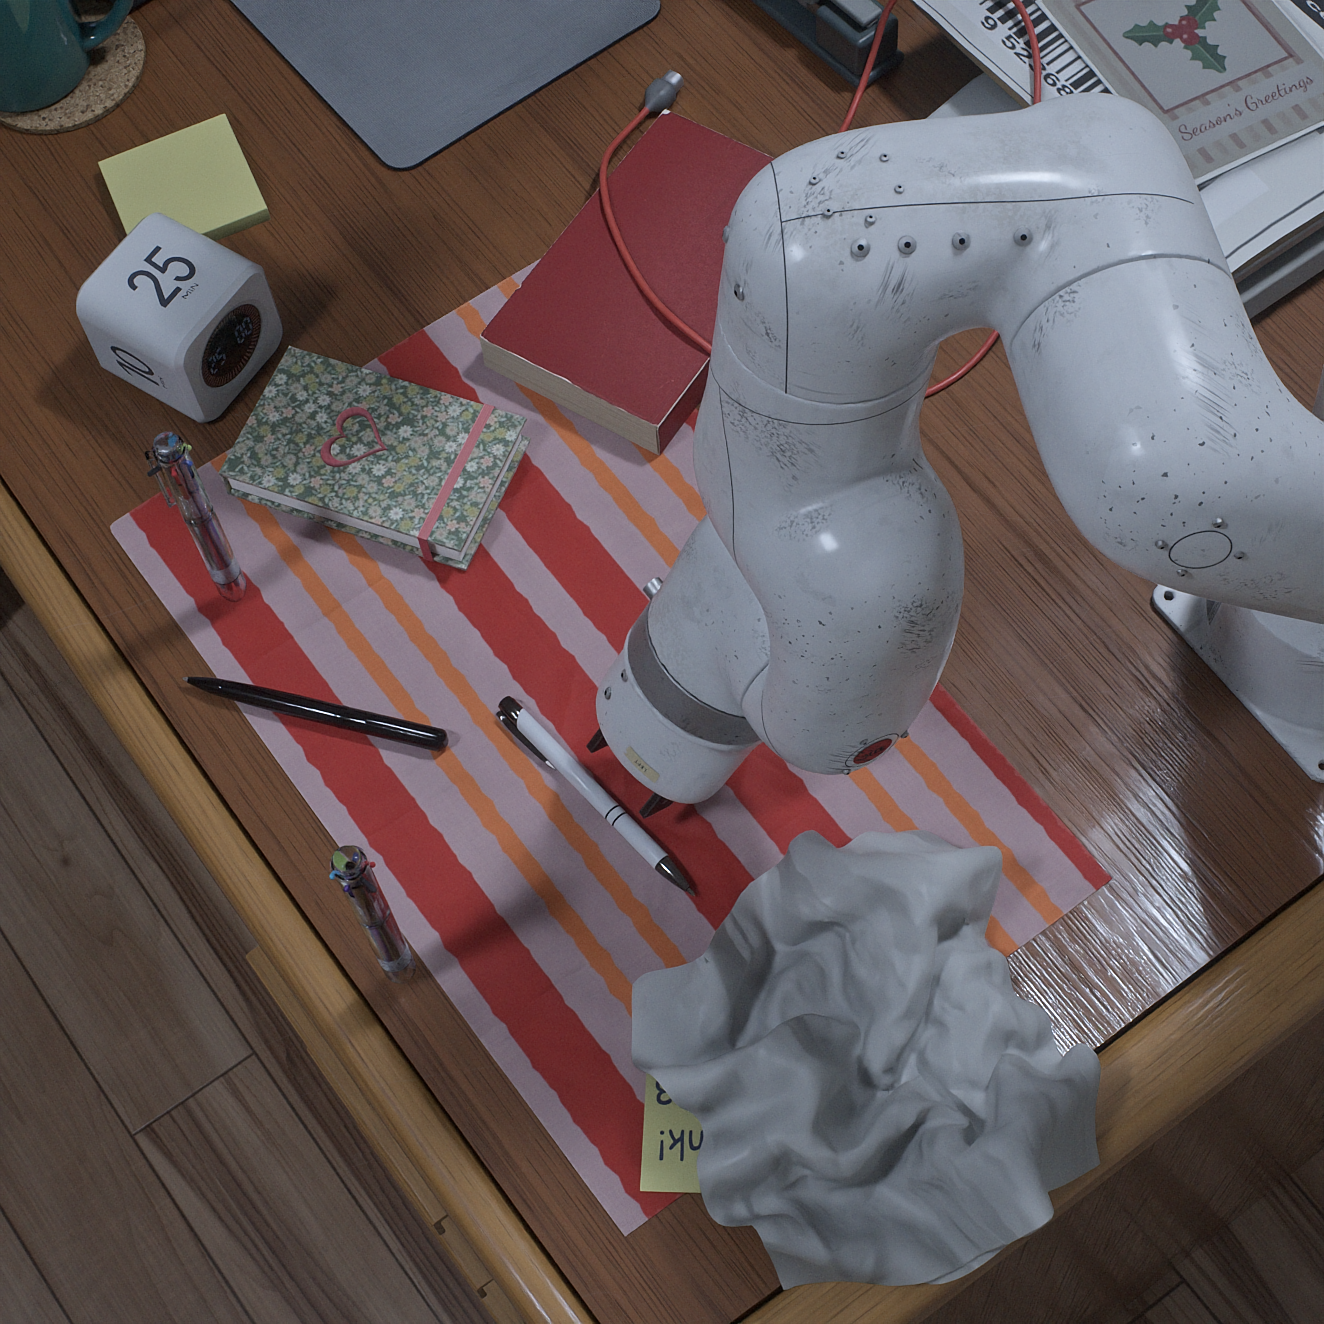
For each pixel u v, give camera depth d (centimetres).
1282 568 75.7
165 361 115.0
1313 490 73.6
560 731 112.2
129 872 189.9
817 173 75.7
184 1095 181.4
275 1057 182.6
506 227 125.6
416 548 116.4
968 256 75.5
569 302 119.9
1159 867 108.3
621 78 129.9
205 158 127.1
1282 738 110.4
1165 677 112.6
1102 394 73.1
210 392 118.5
